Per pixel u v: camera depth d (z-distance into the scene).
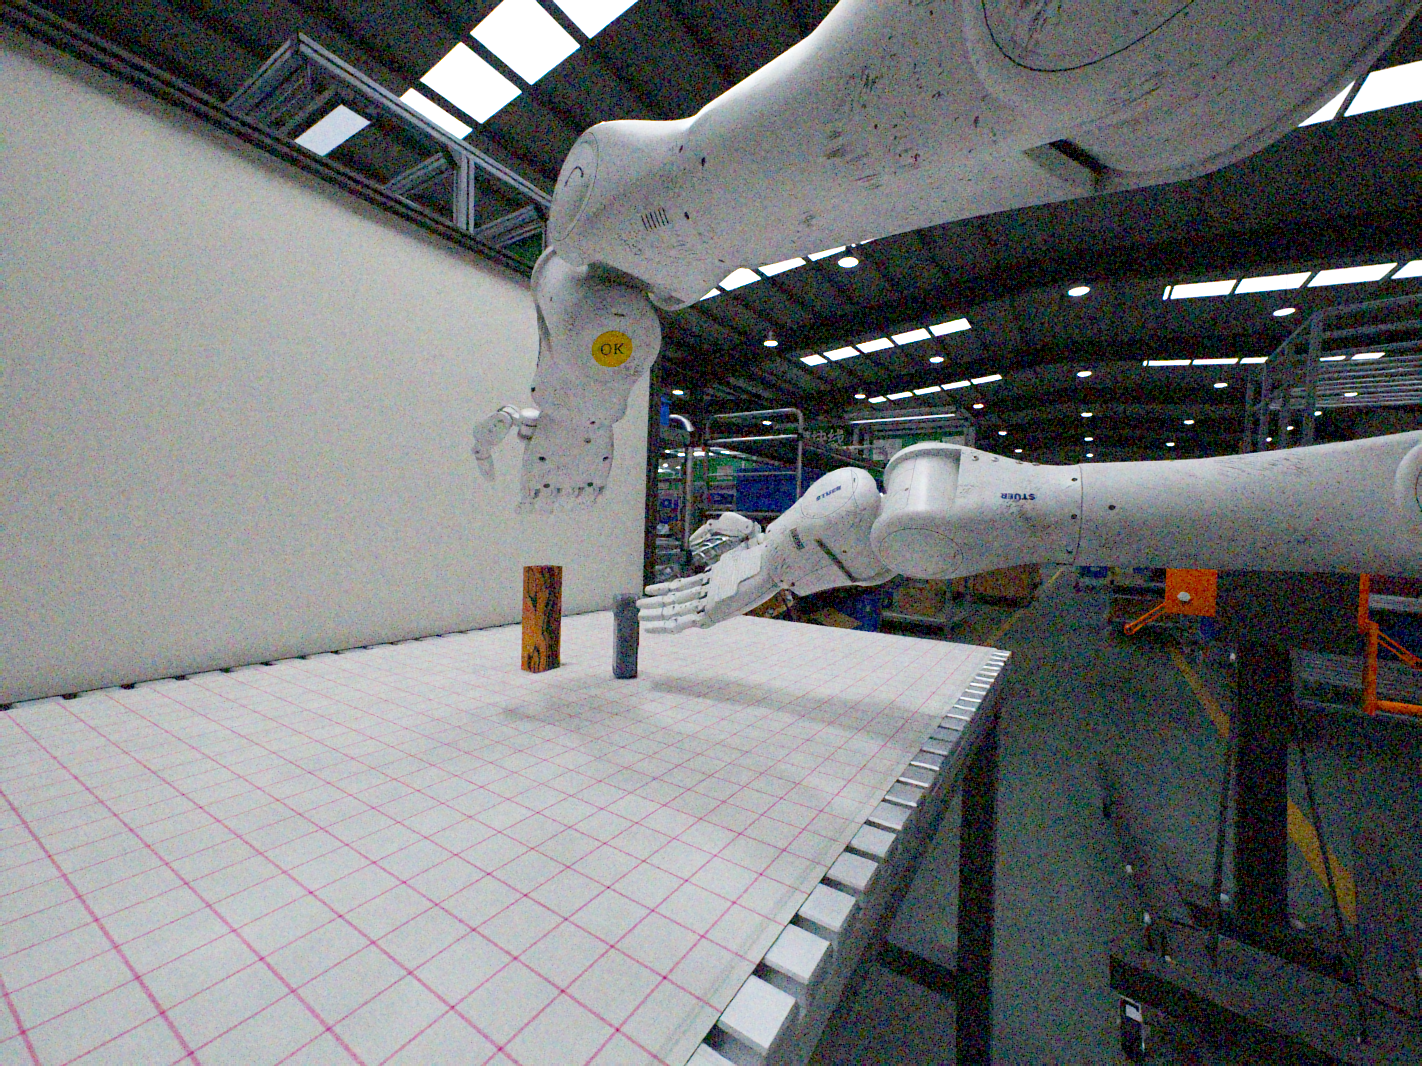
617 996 0.215
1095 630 5.220
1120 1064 0.969
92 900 0.268
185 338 0.606
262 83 1.398
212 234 0.622
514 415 0.470
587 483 0.524
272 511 0.669
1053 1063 0.960
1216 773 2.143
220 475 0.630
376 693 0.561
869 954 0.325
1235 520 0.359
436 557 0.838
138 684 0.581
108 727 0.469
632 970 0.227
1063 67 0.144
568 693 0.582
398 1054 0.193
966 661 0.784
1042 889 1.400
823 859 0.306
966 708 0.581
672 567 2.154
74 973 0.228
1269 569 0.375
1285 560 0.357
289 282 0.677
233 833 0.319
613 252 0.332
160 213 0.591
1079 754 2.260
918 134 0.181
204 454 0.619
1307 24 0.138
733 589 0.549
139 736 0.450
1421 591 3.436
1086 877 1.458
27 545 0.528
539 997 0.214
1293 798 1.978
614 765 0.414
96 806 0.349
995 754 0.826
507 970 0.226
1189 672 3.715
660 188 0.291
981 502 0.415
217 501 0.629
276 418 0.669
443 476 0.842
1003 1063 0.954
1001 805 1.814
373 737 0.452
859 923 0.277
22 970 0.230
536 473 0.488
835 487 0.495
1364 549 0.335
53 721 0.482
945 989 0.862
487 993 0.216
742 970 0.229
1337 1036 0.888
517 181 1.751
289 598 0.686
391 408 0.776
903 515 0.428
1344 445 0.346
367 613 0.760
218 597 0.632
